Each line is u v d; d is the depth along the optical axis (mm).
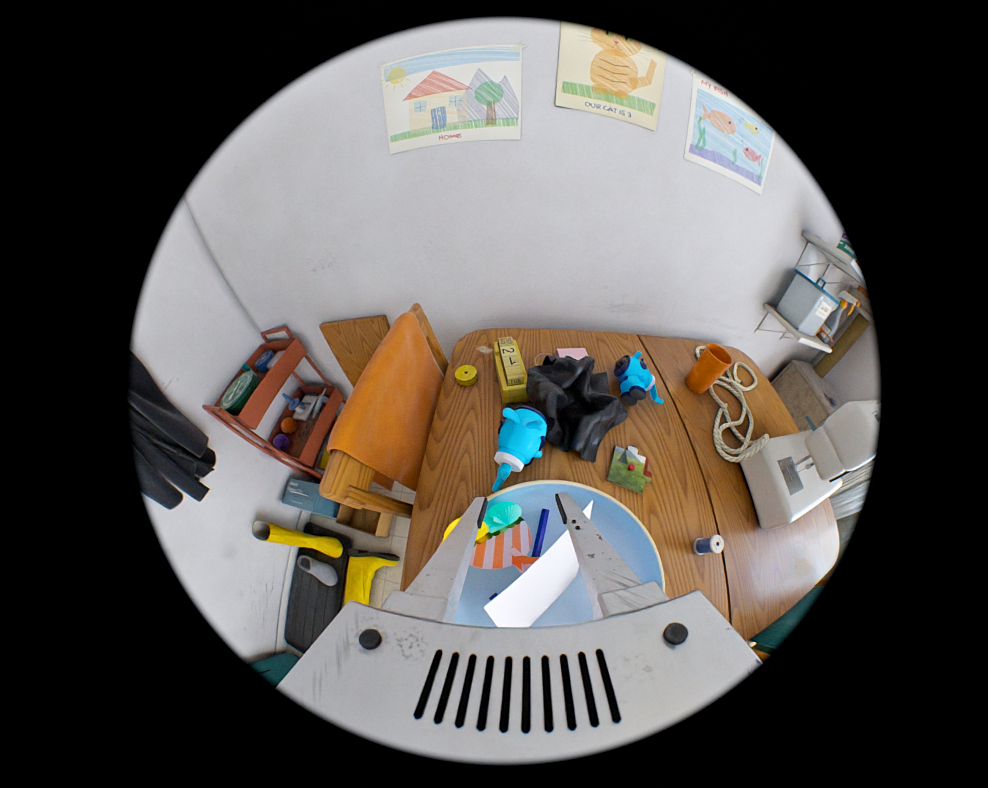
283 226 351
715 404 421
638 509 299
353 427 231
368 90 152
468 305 604
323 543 742
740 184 224
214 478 396
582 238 436
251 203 262
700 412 410
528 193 366
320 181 291
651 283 501
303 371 854
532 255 482
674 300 528
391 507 281
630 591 50
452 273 525
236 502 472
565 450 373
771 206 221
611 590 54
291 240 390
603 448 374
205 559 244
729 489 290
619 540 260
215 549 305
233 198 223
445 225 425
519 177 339
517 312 618
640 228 393
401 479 332
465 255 487
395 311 617
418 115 221
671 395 445
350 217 381
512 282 543
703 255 402
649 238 407
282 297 532
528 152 295
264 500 618
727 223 314
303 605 554
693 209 320
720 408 403
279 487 721
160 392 202
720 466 323
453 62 134
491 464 364
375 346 686
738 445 345
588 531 94
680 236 382
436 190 359
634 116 196
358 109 181
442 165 316
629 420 409
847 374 337
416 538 284
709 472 320
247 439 545
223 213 239
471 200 381
